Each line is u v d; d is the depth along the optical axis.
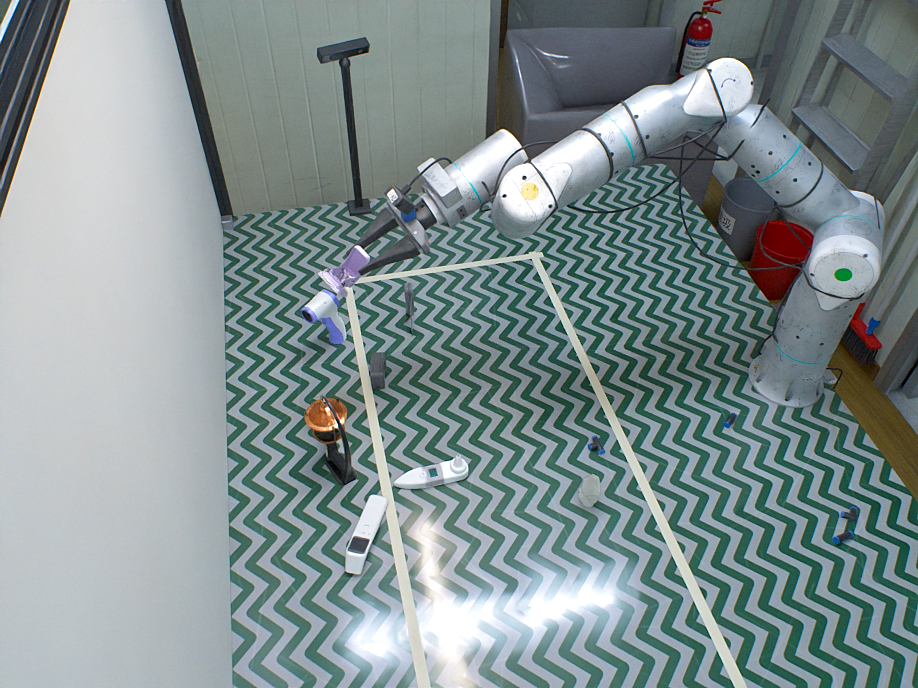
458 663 1.247
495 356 1.729
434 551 1.388
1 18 2.188
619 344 1.760
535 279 1.915
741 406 1.635
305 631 1.281
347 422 1.592
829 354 1.552
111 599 0.718
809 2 2.709
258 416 1.600
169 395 1.099
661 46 3.020
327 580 1.346
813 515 1.449
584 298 1.868
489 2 2.466
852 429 1.595
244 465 1.514
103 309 0.840
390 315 1.818
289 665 1.241
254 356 1.720
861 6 2.357
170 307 1.202
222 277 1.882
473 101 2.707
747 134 1.375
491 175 1.387
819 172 1.397
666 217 2.103
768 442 1.569
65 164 0.784
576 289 1.891
